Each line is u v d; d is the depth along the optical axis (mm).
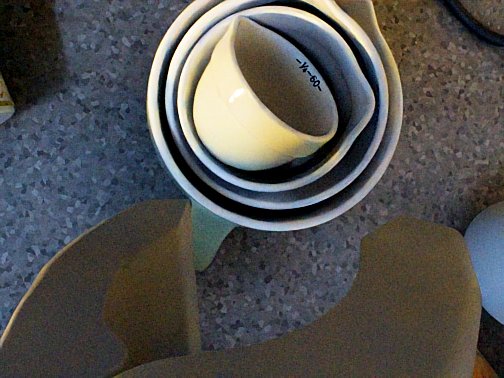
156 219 183
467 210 408
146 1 385
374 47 302
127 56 382
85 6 379
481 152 411
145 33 384
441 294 144
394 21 408
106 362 126
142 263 164
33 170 370
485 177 411
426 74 409
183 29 321
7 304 364
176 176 310
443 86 410
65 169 373
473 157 410
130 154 379
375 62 302
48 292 145
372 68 308
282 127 283
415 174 404
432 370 122
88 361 127
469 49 414
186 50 312
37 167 370
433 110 408
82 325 136
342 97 334
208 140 305
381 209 399
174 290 181
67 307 141
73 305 141
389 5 408
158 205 195
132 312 162
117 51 381
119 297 153
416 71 408
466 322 135
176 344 187
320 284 391
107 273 152
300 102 331
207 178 325
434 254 164
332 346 128
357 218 397
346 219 396
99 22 380
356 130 304
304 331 132
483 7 417
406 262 158
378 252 162
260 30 315
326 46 319
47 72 374
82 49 378
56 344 131
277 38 322
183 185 311
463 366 129
